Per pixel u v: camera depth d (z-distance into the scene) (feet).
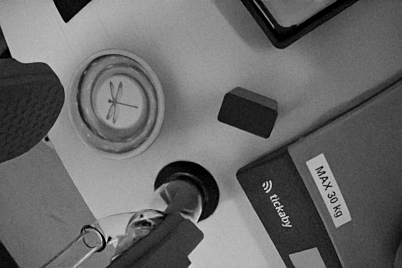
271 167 0.828
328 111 0.861
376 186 0.716
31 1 1.012
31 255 5.174
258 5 0.765
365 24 0.786
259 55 0.878
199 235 0.291
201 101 0.940
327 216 0.760
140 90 0.945
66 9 0.975
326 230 0.810
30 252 5.162
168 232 0.269
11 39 1.061
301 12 0.725
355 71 0.820
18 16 1.036
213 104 0.933
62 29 1.001
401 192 0.700
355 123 0.704
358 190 0.730
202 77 0.926
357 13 0.785
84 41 0.989
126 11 0.939
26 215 4.975
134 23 0.941
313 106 0.869
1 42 4.127
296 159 0.754
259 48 0.874
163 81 0.954
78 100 0.976
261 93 0.896
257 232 0.975
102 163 1.054
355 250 0.757
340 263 0.817
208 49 0.907
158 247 0.247
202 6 0.887
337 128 0.717
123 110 0.970
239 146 0.939
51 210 4.787
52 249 4.975
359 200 0.733
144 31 0.939
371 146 0.703
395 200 0.708
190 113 0.954
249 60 0.887
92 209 1.101
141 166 1.022
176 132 0.974
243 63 0.892
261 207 0.880
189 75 0.933
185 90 0.944
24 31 1.040
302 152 0.748
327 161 0.737
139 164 1.022
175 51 0.929
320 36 0.827
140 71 0.920
